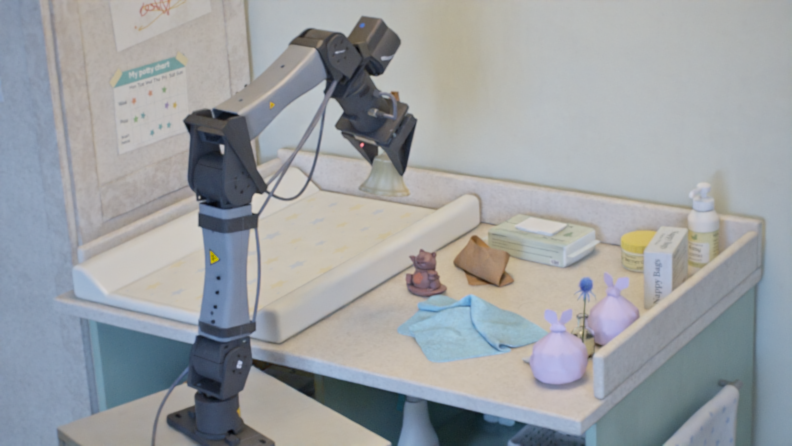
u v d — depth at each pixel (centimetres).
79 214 299.3
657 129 290.0
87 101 296.8
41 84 290.8
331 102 328.5
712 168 286.4
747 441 294.3
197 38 320.0
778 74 274.3
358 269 277.8
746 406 291.3
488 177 313.1
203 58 322.4
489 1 301.0
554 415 234.8
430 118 316.3
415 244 291.6
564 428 234.3
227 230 229.3
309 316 267.7
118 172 306.9
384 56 246.9
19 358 318.1
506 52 302.3
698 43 280.6
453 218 301.2
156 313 275.9
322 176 329.9
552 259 288.6
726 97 280.8
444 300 275.1
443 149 316.9
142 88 308.7
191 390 255.3
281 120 337.1
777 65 274.0
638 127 292.0
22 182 302.1
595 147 298.1
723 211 287.8
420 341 260.0
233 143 226.0
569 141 300.7
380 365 253.5
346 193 327.8
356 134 252.4
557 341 241.8
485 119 309.4
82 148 297.5
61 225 299.2
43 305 309.4
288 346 262.1
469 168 314.9
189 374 238.6
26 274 309.4
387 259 284.7
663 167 291.7
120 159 306.8
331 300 272.3
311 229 307.0
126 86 305.0
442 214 299.5
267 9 330.2
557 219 302.1
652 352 250.1
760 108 278.0
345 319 271.3
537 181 307.2
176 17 313.8
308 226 308.7
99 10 296.6
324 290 270.2
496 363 251.9
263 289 279.7
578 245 289.2
